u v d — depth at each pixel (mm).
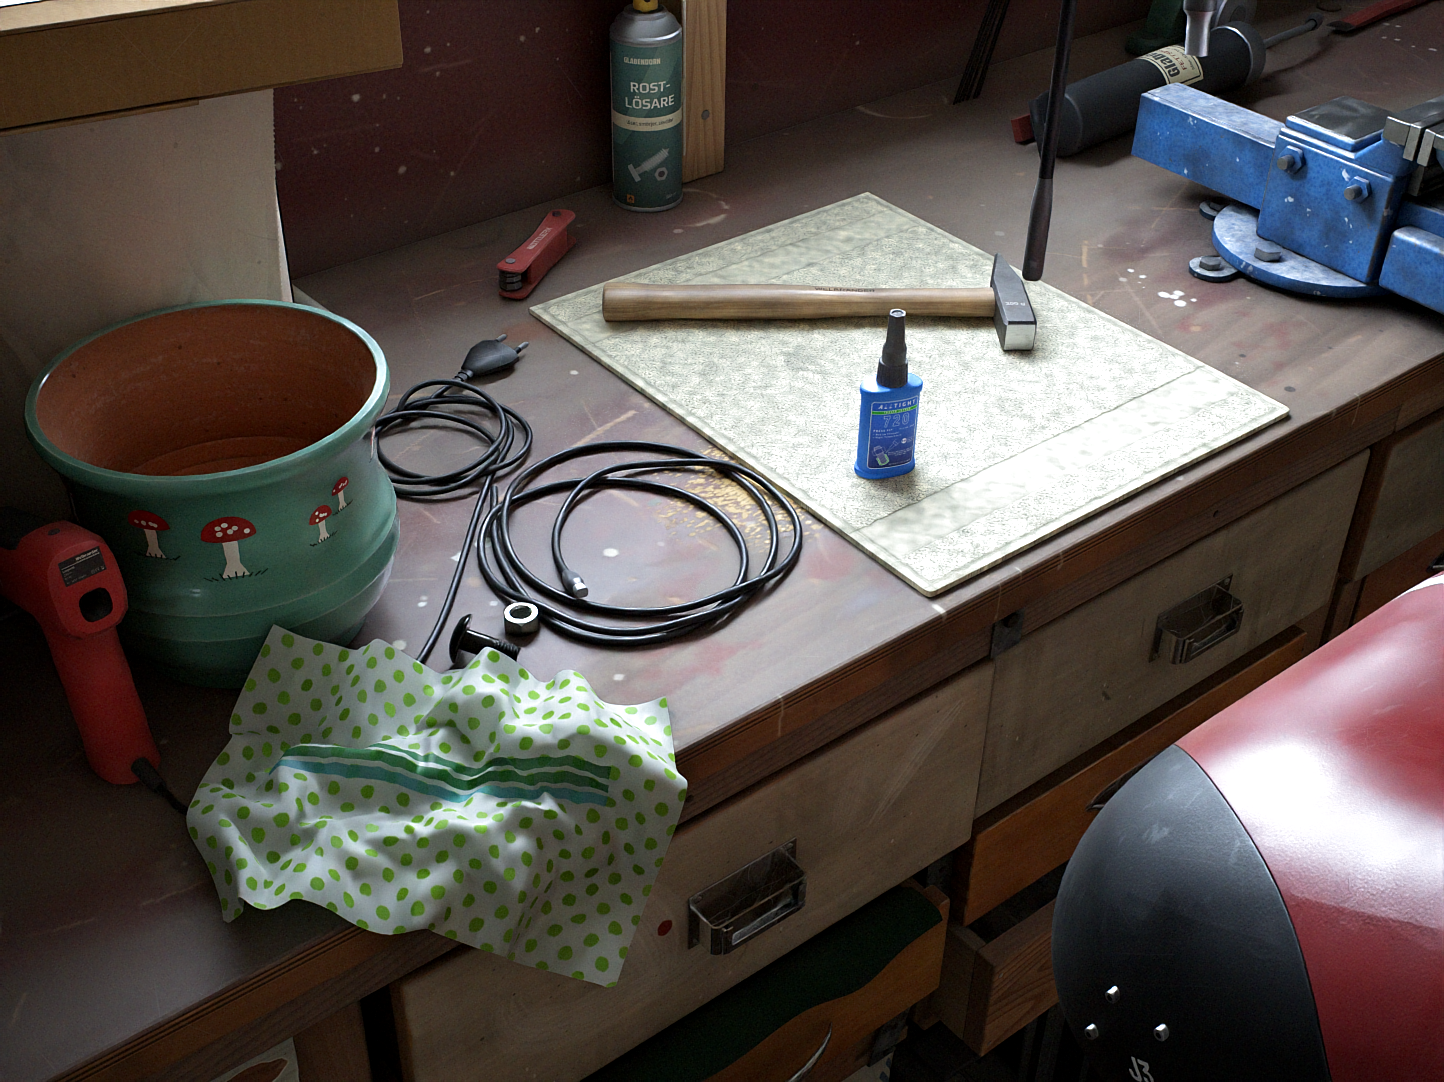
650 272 1277
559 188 1388
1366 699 479
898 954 1102
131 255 912
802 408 1125
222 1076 790
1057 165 1451
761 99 1477
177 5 780
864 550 1005
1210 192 1411
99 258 907
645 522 1028
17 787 843
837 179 1424
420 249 1313
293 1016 790
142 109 796
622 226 1349
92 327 931
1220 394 1145
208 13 788
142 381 925
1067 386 1152
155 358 926
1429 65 1648
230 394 953
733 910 981
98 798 837
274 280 1002
